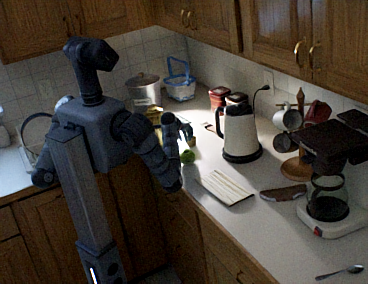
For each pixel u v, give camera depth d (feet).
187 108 8.118
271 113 7.133
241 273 5.039
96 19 7.085
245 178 5.866
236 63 7.595
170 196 6.664
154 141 4.721
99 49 4.518
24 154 7.362
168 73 9.175
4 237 6.636
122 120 4.672
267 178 5.795
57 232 7.034
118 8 7.176
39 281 7.196
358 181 4.735
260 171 5.962
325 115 5.257
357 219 4.663
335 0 3.748
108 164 4.861
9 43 6.593
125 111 4.843
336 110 5.727
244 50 5.388
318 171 4.513
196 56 8.913
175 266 7.875
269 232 4.878
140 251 8.045
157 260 8.315
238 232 4.949
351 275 4.194
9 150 7.613
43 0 6.605
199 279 6.760
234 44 5.416
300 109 5.411
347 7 3.640
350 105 5.468
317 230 4.633
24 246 6.844
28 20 6.608
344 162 4.405
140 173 7.439
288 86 6.482
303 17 4.145
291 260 4.468
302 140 4.482
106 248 5.298
